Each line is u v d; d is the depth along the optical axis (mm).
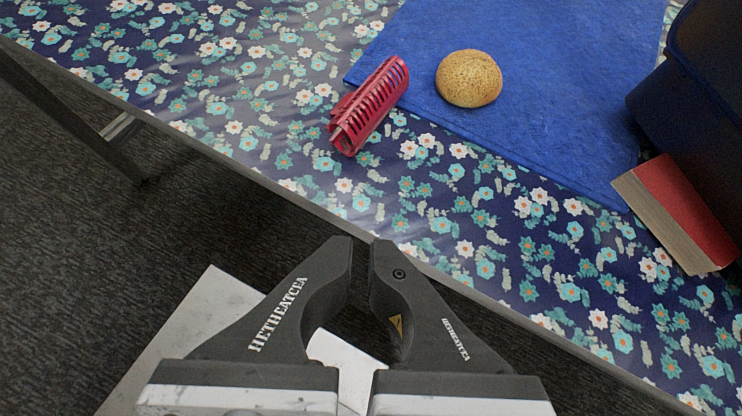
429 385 74
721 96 239
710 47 238
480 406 72
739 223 275
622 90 388
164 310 922
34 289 910
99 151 872
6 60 620
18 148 1081
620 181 318
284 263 1011
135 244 989
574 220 311
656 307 282
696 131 292
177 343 479
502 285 277
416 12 409
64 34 343
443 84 337
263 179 308
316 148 315
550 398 927
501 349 970
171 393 68
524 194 317
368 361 494
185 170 1108
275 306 101
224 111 322
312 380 73
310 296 106
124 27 355
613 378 967
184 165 1116
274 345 89
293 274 114
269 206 1085
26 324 873
